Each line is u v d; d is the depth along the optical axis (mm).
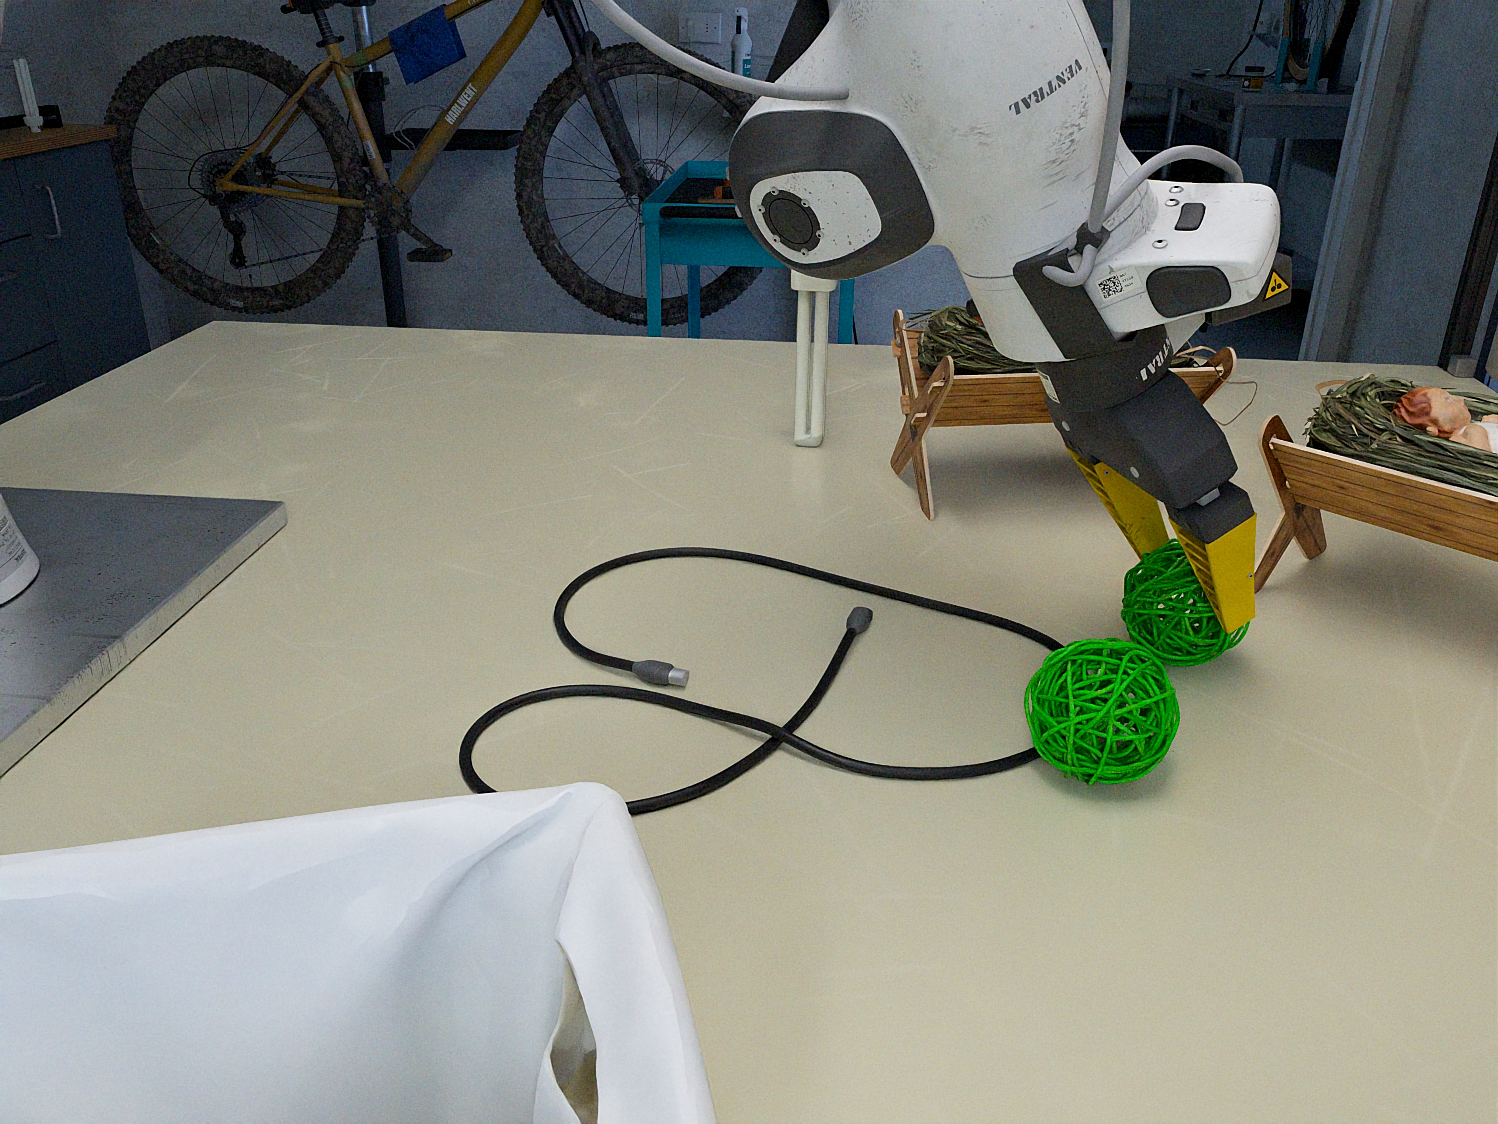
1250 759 585
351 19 3682
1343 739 601
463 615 710
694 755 583
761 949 465
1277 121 4550
